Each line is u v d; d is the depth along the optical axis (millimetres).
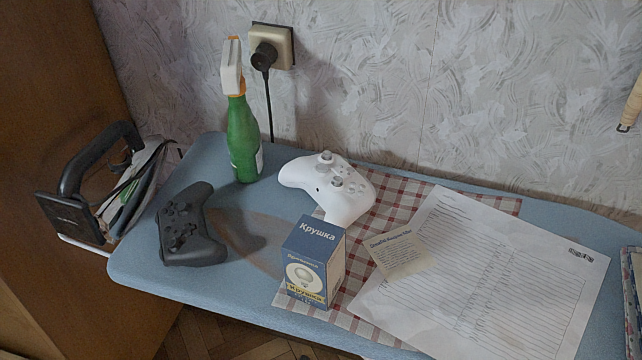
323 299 713
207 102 1038
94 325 1162
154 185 923
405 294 749
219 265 792
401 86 869
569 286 751
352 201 811
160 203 880
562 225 828
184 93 1041
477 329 709
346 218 799
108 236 820
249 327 1656
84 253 1078
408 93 874
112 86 1050
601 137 817
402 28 797
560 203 861
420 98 874
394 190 886
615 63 732
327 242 677
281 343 1625
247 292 759
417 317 724
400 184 895
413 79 853
